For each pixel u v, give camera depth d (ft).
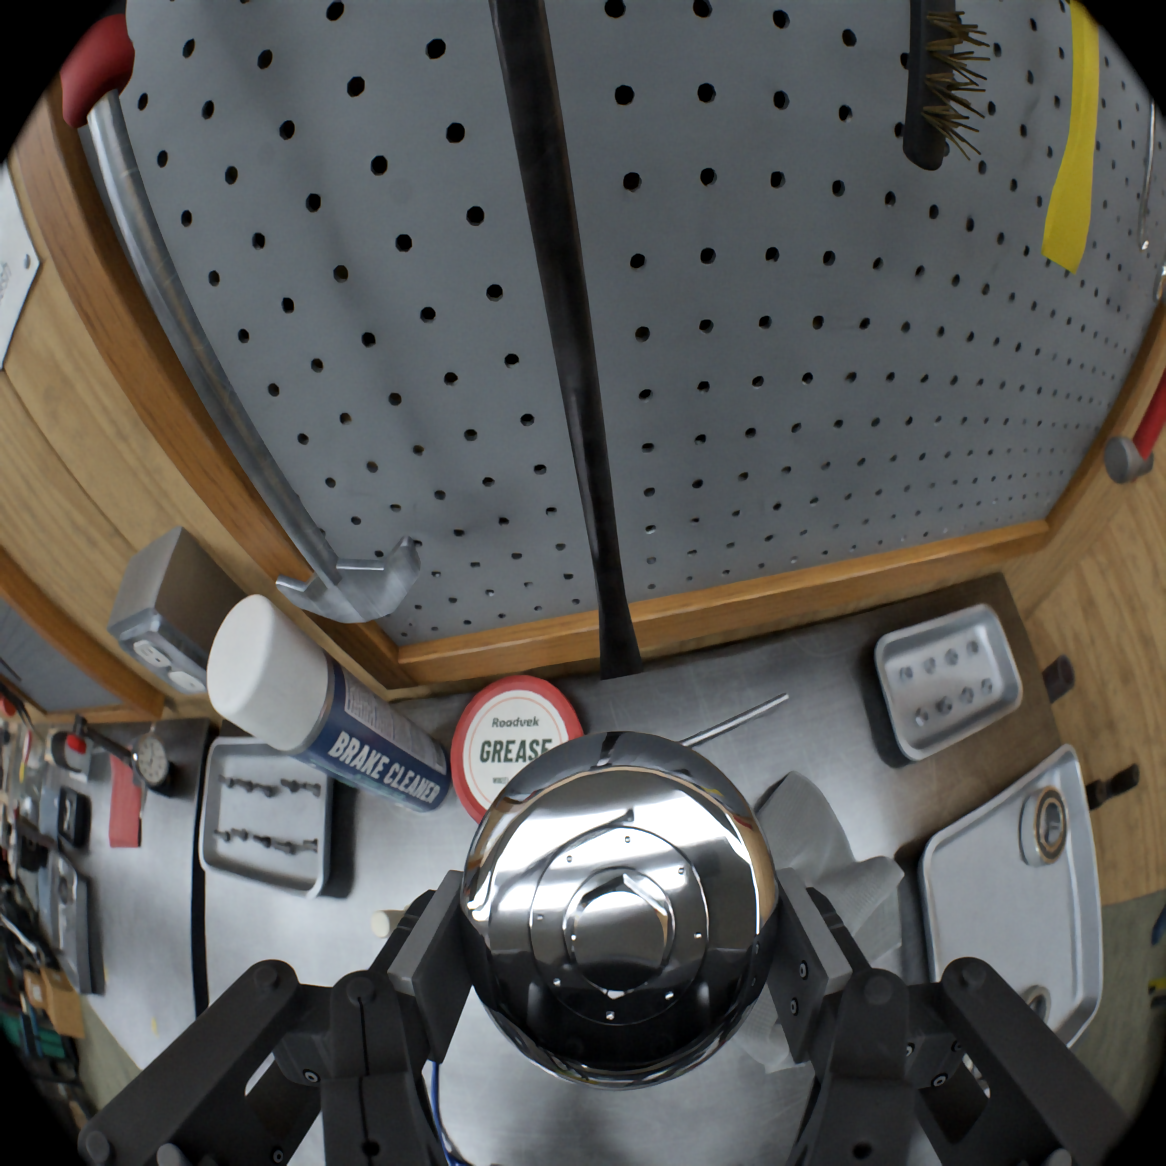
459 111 0.261
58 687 0.970
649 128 0.296
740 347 0.502
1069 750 0.794
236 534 0.556
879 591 0.976
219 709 0.529
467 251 0.376
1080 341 0.388
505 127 0.283
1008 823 0.860
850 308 0.450
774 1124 0.652
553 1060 0.199
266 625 0.585
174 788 1.283
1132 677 0.949
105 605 0.742
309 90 0.194
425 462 0.587
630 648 0.530
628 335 0.482
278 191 0.259
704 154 0.317
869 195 0.327
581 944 0.200
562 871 0.244
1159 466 0.651
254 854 1.141
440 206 0.332
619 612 0.499
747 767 1.144
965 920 0.778
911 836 0.952
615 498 0.697
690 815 0.258
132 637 0.565
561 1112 0.754
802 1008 0.185
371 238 0.337
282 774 1.283
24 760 1.152
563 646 0.972
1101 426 0.546
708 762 0.285
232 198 0.238
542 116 0.175
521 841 0.257
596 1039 0.204
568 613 0.947
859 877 0.871
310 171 0.259
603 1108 0.753
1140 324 0.270
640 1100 0.756
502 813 0.268
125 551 0.627
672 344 0.495
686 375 0.532
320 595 0.477
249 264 0.304
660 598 0.940
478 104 0.260
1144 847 0.638
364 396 0.483
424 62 0.214
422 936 0.220
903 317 0.450
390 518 0.658
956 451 0.655
